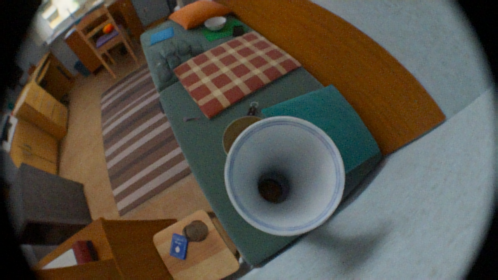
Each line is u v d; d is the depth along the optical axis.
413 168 0.336
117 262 0.305
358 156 0.538
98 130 1.233
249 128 0.255
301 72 0.822
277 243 0.522
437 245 0.102
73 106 1.408
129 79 1.464
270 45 0.895
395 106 0.490
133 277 0.321
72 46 1.032
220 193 0.595
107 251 0.309
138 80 1.442
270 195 0.574
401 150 0.540
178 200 1.001
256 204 0.251
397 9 0.280
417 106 0.398
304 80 0.799
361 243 0.265
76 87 1.561
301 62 0.858
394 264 0.145
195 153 0.657
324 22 0.558
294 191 0.336
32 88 0.697
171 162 1.096
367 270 0.180
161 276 0.437
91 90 1.480
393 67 0.416
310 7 0.558
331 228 0.457
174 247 0.515
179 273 0.490
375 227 0.276
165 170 1.074
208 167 0.634
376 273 0.158
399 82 0.425
